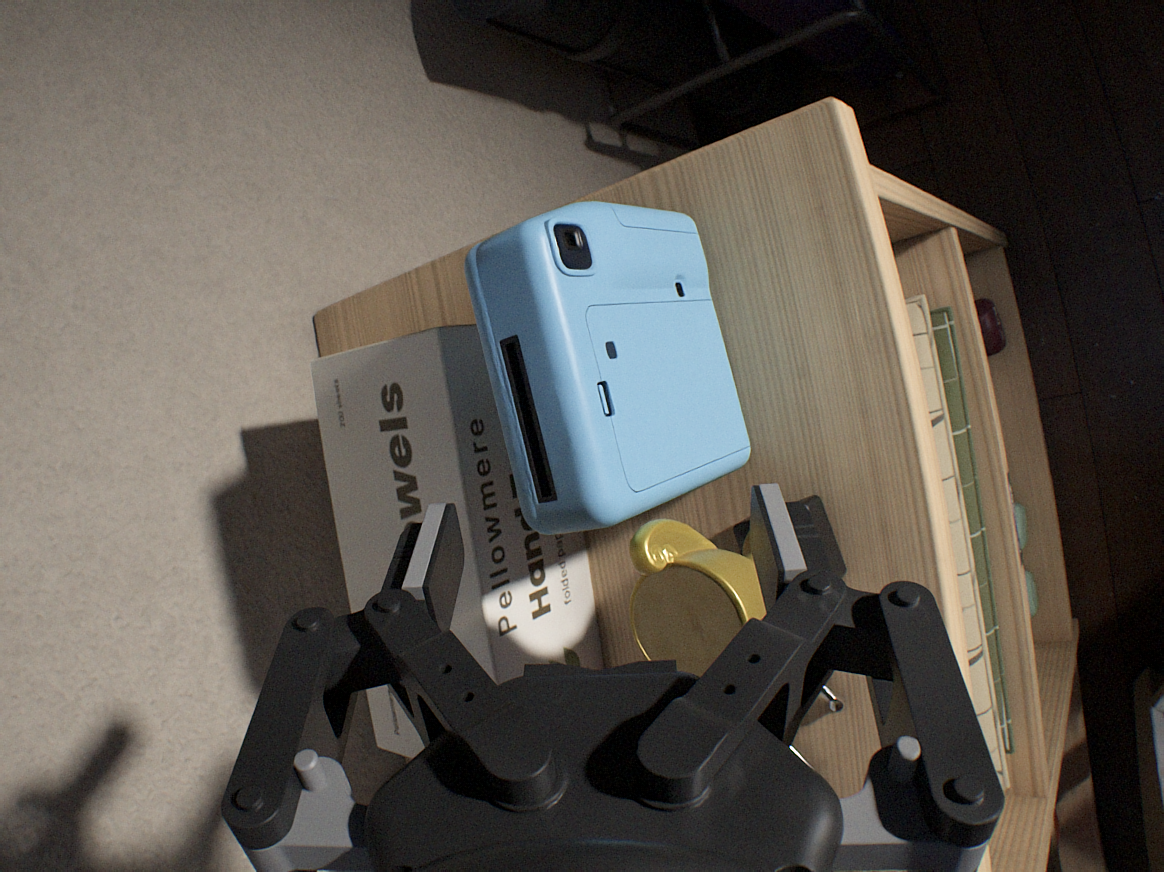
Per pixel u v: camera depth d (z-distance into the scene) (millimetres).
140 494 459
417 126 706
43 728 384
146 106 512
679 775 115
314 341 578
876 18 826
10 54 445
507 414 282
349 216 627
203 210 531
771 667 135
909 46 933
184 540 473
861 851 111
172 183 517
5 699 374
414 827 122
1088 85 813
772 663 135
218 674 468
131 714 422
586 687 145
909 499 300
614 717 138
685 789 116
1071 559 865
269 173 578
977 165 920
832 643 155
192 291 513
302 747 142
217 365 516
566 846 90
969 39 907
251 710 477
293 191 591
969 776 108
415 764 135
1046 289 874
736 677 134
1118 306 814
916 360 311
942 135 948
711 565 254
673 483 289
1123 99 787
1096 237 826
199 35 554
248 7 593
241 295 541
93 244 468
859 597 159
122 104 499
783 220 331
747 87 929
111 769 404
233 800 129
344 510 425
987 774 109
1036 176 869
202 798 438
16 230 433
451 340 368
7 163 435
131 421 465
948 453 515
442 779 130
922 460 298
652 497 278
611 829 116
